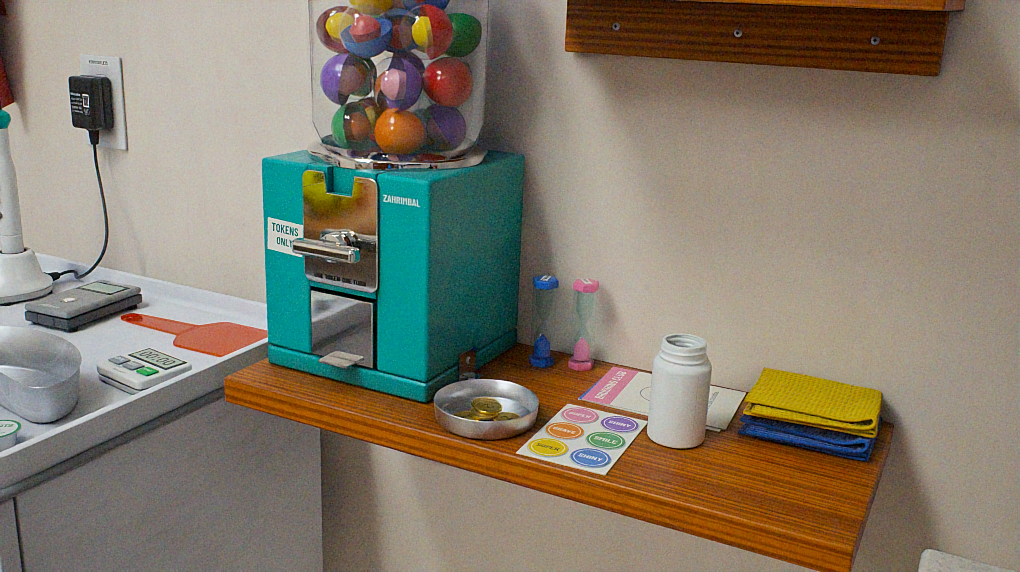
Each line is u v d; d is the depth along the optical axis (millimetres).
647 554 1007
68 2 1203
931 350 827
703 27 832
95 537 838
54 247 1328
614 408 863
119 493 854
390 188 817
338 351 885
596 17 874
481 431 788
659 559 1002
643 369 958
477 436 790
